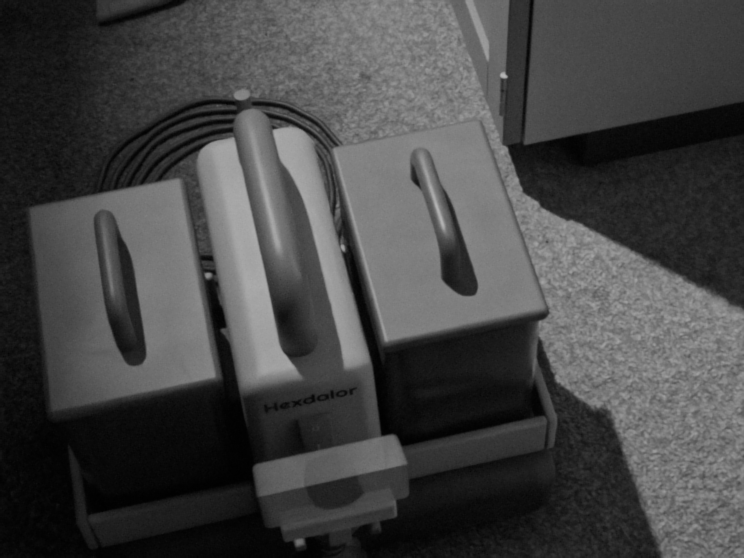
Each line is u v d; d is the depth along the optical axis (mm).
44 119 1397
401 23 1456
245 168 924
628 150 1336
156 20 1469
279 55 1436
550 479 1088
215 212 988
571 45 1197
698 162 1340
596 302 1253
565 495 1148
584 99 1259
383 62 1426
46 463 1180
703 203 1312
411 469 1062
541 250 1287
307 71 1422
